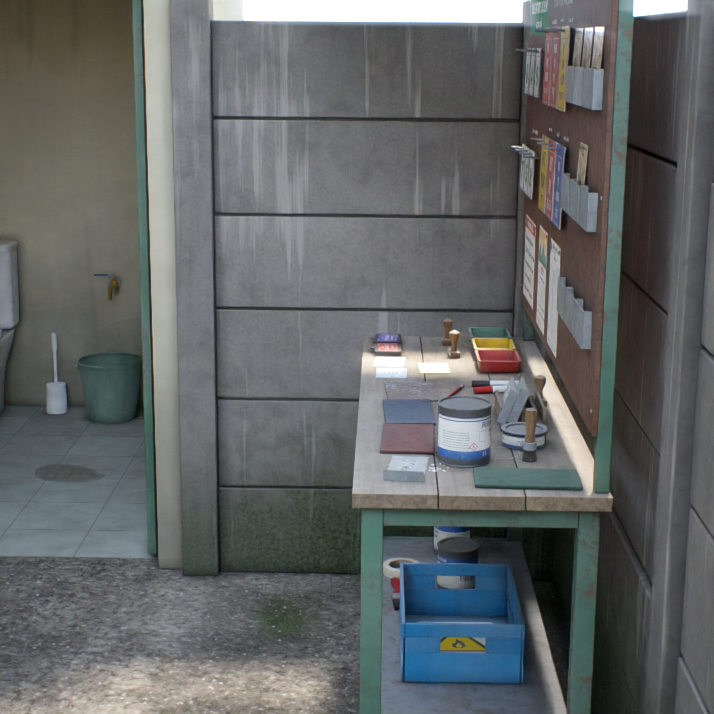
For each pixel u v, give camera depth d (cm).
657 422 282.3
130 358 646.1
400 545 424.9
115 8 616.5
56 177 634.4
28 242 641.6
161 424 445.7
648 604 286.6
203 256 426.7
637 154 306.2
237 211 427.0
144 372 448.1
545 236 353.1
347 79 417.0
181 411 438.3
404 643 354.1
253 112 419.9
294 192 425.3
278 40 414.8
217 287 432.5
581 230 289.2
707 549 237.4
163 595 435.2
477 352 384.1
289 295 432.5
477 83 416.4
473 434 289.8
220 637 404.8
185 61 413.3
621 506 327.3
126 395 628.3
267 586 443.0
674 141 266.8
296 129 420.9
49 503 519.9
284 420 442.2
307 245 428.8
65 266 643.8
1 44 621.2
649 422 290.7
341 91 417.8
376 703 286.5
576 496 273.2
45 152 631.9
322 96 418.3
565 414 333.7
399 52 414.8
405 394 350.2
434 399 345.5
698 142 237.1
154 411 456.9
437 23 412.6
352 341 435.8
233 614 421.2
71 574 451.8
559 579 430.4
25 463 568.9
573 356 299.1
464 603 370.4
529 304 390.0
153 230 431.3
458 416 289.0
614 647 327.3
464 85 416.6
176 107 416.5
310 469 445.8
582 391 285.1
